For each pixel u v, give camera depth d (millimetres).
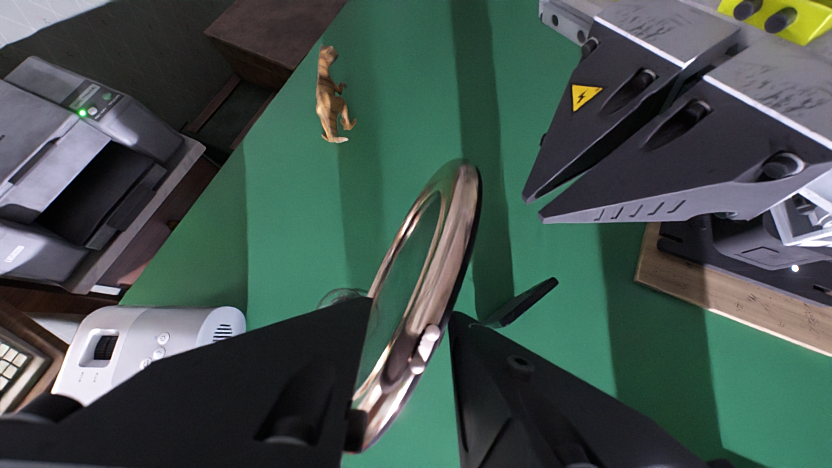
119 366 316
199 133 960
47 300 800
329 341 60
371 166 483
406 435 354
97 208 627
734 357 363
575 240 423
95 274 649
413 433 354
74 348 325
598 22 115
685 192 92
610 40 111
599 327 382
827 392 345
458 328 86
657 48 100
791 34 84
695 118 93
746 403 346
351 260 431
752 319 368
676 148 94
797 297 369
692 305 385
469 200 84
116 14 821
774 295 375
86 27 780
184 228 464
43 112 574
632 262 408
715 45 94
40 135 554
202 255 447
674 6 104
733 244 367
